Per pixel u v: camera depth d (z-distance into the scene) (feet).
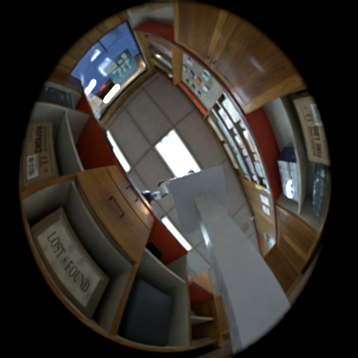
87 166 2.353
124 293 0.737
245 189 6.775
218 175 1.876
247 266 0.437
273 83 0.566
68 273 0.377
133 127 6.583
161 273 1.830
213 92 3.515
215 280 9.510
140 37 1.856
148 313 0.839
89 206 1.126
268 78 0.593
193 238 8.113
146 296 1.091
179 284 1.913
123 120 6.468
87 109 1.986
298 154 0.844
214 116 4.627
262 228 6.226
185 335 0.631
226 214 1.089
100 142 2.218
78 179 1.016
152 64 4.385
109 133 6.631
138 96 6.084
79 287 0.400
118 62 2.822
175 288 1.889
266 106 1.614
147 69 4.850
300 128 0.690
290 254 1.464
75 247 0.705
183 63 3.258
